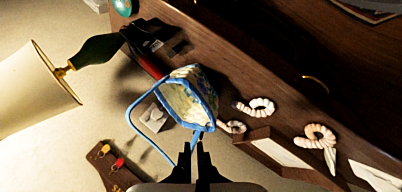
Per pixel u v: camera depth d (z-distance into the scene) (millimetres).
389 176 220
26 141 309
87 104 446
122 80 561
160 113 470
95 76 529
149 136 448
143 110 505
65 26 643
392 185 217
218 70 336
